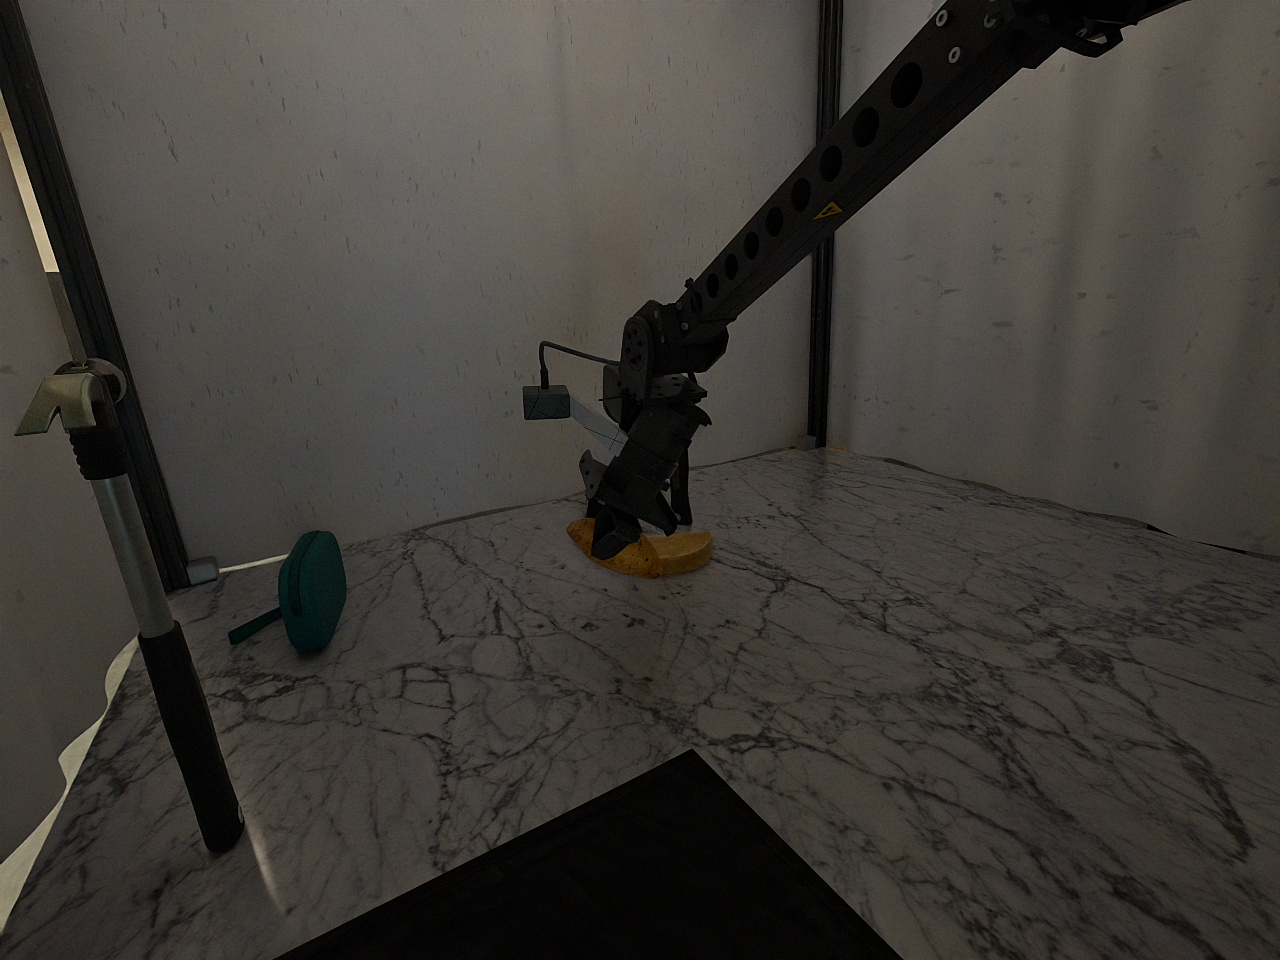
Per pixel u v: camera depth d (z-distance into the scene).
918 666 0.559
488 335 0.962
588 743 0.485
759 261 0.398
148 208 0.726
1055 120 0.835
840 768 0.447
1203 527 0.772
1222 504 0.754
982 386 1.005
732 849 0.386
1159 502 0.821
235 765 0.482
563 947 0.333
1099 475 0.874
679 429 0.572
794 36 1.100
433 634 0.657
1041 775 0.431
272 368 0.828
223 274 0.780
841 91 1.135
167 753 0.499
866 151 0.308
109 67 0.681
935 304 1.048
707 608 0.680
